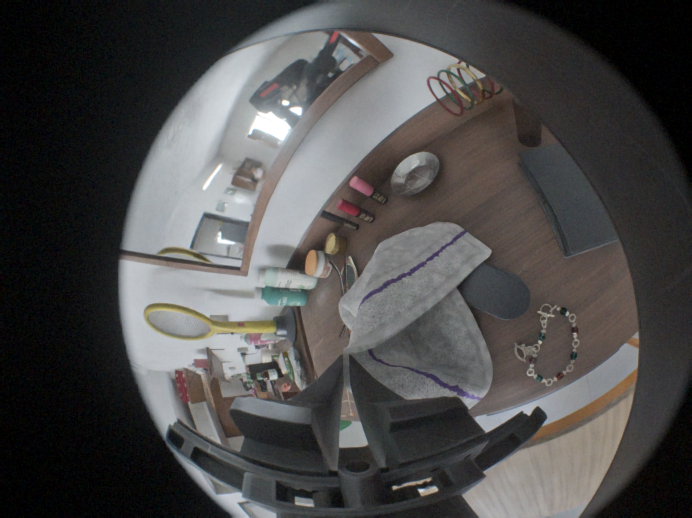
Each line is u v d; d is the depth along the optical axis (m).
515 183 0.156
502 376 0.149
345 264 0.269
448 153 0.205
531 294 0.144
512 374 0.144
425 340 0.182
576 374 0.104
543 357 0.129
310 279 0.337
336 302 0.306
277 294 0.310
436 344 0.174
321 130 0.146
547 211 0.133
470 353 0.154
